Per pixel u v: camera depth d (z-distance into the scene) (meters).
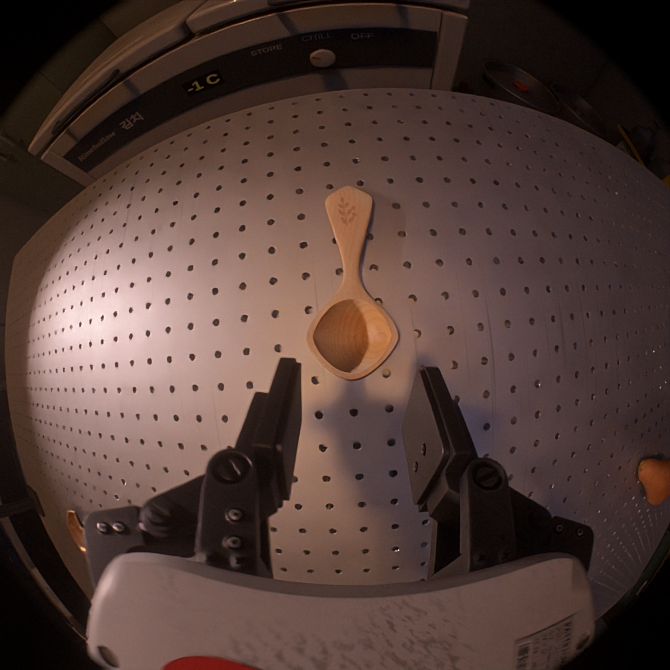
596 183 0.186
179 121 0.397
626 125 0.379
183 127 0.419
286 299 0.213
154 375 0.223
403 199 0.209
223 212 0.224
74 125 0.241
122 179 0.247
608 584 0.127
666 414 0.154
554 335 0.189
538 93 0.644
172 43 0.186
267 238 0.218
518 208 0.198
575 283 0.188
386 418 0.201
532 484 0.183
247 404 0.212
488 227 0.200
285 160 0.221
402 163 0.210
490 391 0.194
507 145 0.201
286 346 0.211
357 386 0.204
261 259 0.217
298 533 0.202
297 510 0.203
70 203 0.263
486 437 0.192
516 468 0.186
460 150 0.206
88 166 0.385
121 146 0.390
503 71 0.677
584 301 0.186
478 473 0.059
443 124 0.209
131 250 0.235
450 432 0.068
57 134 0.240
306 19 0.212
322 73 0.354
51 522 0.246
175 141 0.240
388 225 0.209
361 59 0.317
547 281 0.192
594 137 0.185
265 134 0.226
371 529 0.196
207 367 0.217
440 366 0.199
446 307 0.201
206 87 0.326
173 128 0.410
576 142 0.190
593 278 0.185
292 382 0.085
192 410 0.217
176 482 0.215
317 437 0.205
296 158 0.221
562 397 0.185
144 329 0.226
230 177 0.226
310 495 0.203
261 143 0.226
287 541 0.202
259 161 0.224
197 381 0.217
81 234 0.252
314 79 0.369
